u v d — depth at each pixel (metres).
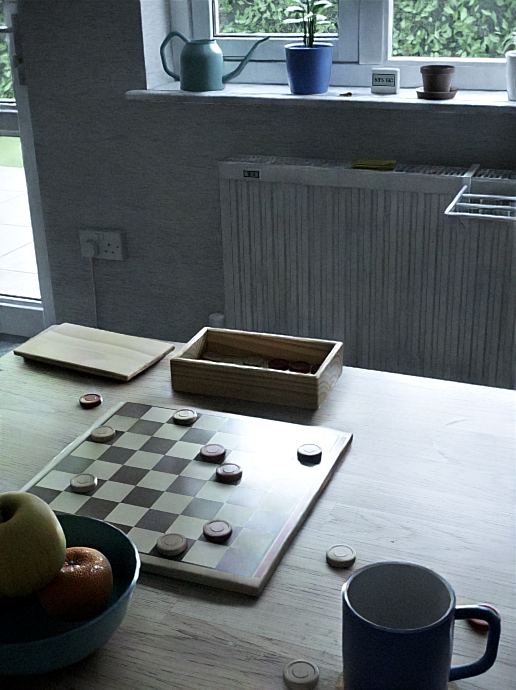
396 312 2.415
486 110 2.217
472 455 1.050
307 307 2.504
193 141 2.603
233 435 1.086
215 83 2.529
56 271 2.963
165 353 1.308
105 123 2.691
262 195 2.438
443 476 1.011
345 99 2.344
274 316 2.556
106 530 0.834
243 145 2.549
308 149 2.480
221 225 2.519
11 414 1.176
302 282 2.482
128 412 1.147
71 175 2.804
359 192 2.329
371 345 2.479
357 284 2.424
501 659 0.754
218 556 0.873
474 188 2.210
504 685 0.728
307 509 0.946
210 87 2.525
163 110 2.603
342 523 0.936
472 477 1.007
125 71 2.604
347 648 0.680
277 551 0.878
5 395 1.226
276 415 1.152
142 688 0.736
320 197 2.373
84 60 2.641
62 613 0.754
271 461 1.029
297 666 0.742
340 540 0.909
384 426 1.118
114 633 0.762
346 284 2.440
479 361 2.370
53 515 0.748
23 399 1.214
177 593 0.843
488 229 2.233
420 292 2.363
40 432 1.130
